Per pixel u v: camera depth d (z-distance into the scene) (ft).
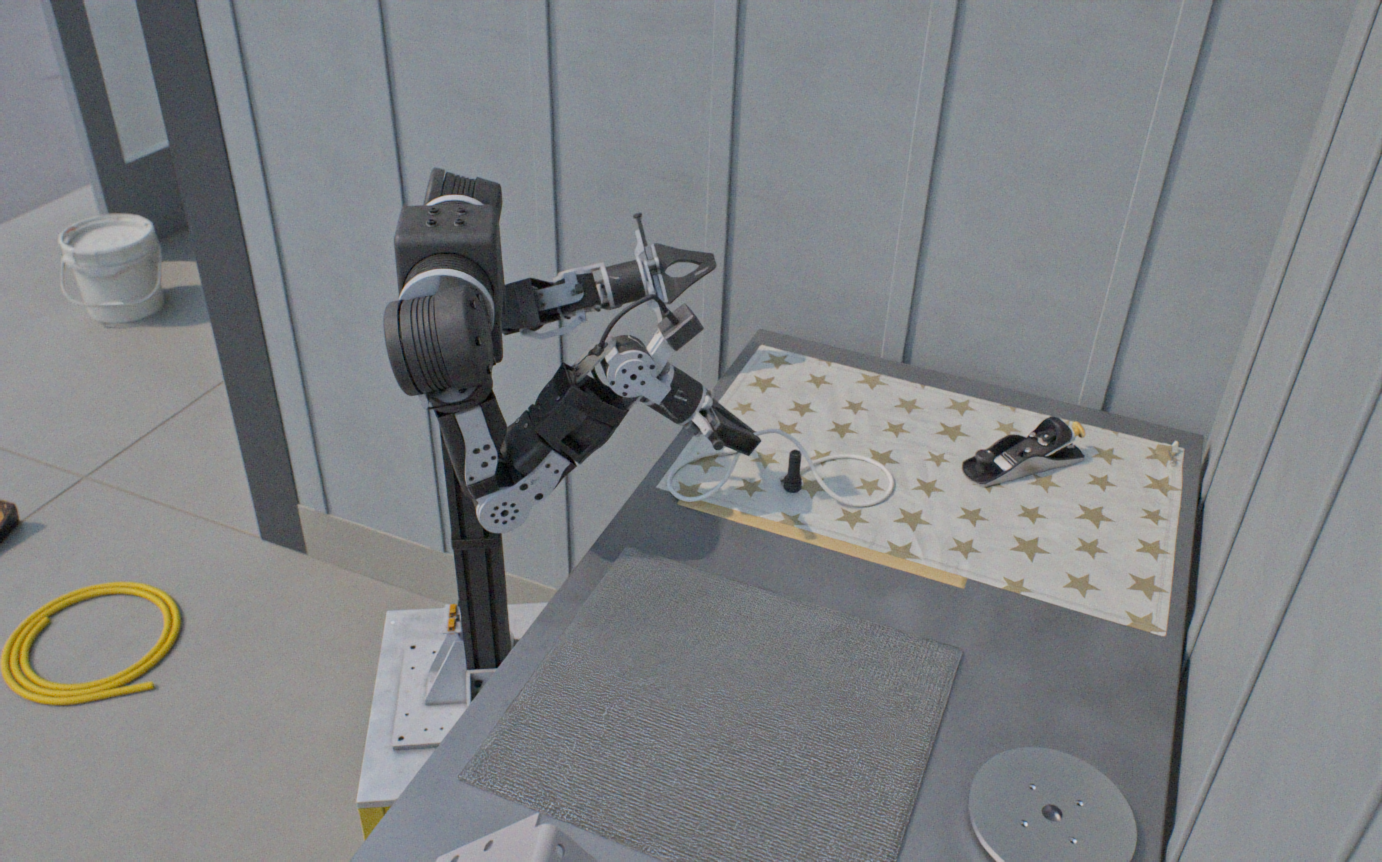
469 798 3.510
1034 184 5.163
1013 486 4.897
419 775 3.571
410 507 7.977
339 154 6.615
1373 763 1.814
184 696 7.546
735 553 4.479
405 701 5.562
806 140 5.474
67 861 6.534
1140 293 5.230
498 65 5.912
